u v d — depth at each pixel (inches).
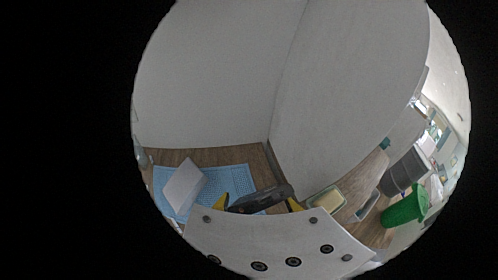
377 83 2.94
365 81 3.32
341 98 4.33
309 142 6.36
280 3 4.70
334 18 3.80
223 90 7.32
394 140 39.01
